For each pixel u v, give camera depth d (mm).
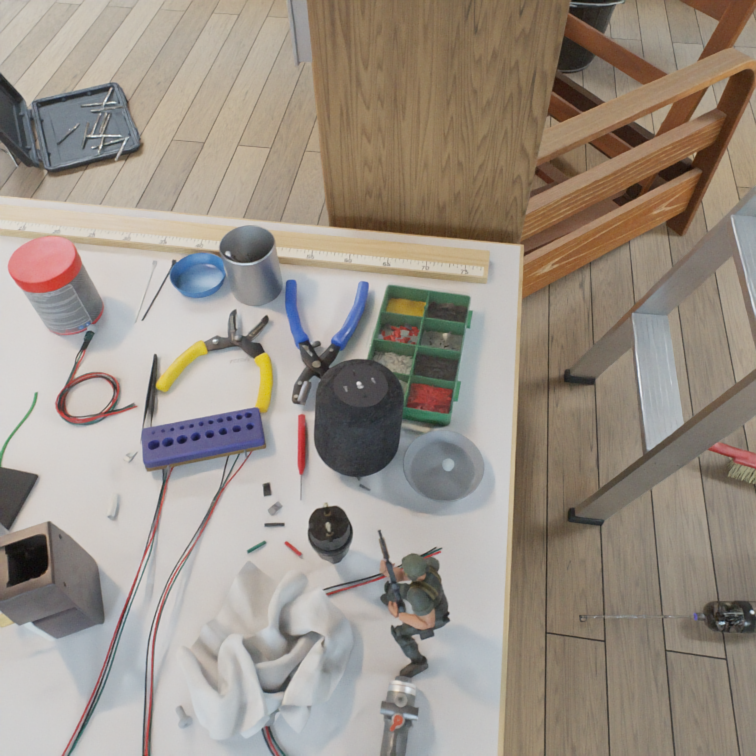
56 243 774
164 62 2558
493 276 867
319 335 814
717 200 2065
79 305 791
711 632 1328
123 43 2642
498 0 691
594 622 1342
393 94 794
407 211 935
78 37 2672
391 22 725
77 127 2308
